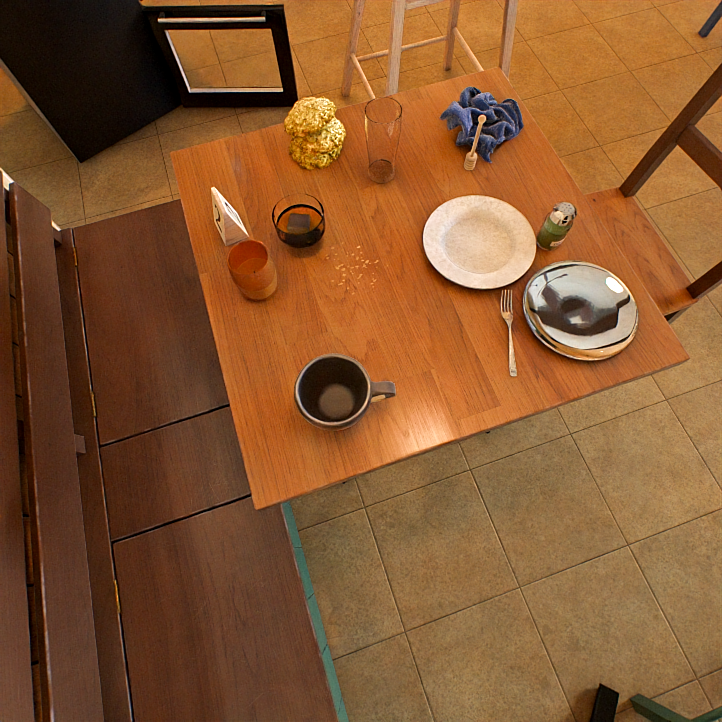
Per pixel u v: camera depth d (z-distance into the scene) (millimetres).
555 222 731
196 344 1069
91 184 1820
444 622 1234
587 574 1271
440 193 842
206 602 869
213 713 805
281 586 877
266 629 851
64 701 690
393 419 687
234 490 945
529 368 713
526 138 888
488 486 1363
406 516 1336
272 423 688
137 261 1157
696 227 1690
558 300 754
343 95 1966
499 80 948
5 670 625
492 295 762
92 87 1678
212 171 872
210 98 1916
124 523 925
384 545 1308
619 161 1813
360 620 1240
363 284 774
